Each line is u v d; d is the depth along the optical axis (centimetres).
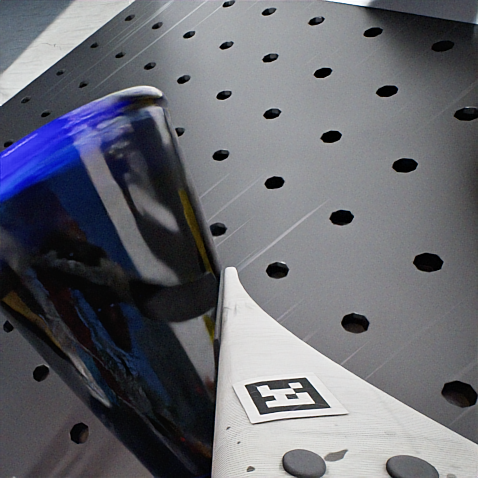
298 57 34.9
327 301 23.7
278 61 35.6
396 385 20.4
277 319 24.3
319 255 25.3
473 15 29.4
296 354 7.4
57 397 27.1
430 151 26.0
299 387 6.3
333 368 6.8
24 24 282.0
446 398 20.3
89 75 46.1
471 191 23.8
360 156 27.7
